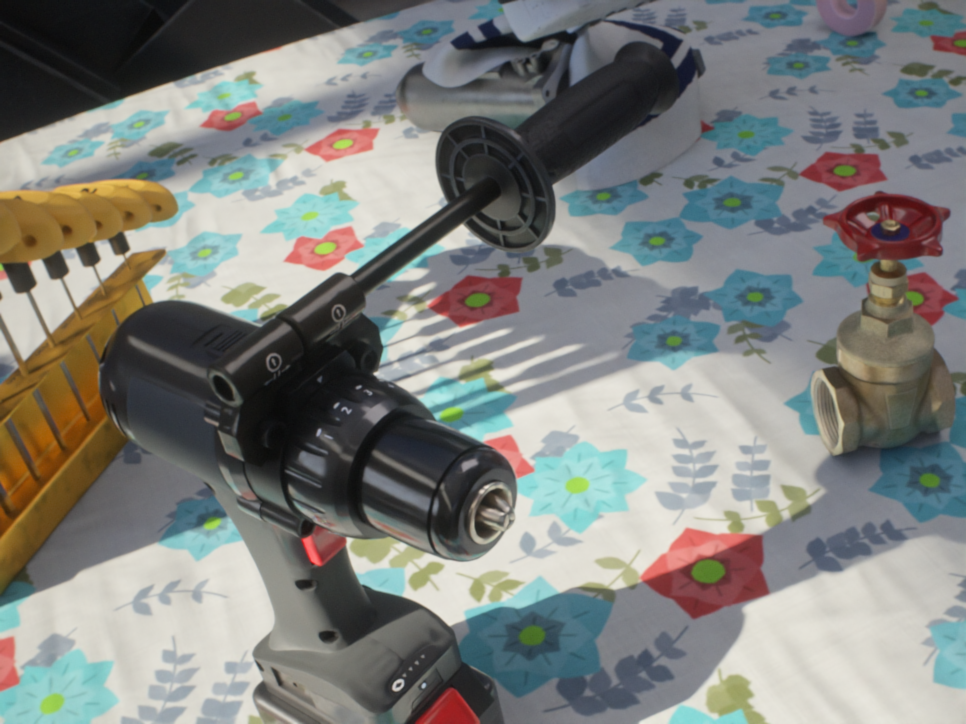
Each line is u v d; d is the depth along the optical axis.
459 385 0.840
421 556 0.723
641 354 0.840
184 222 1.071
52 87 1.790
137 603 0.723
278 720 0.593
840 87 1.110
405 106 1.104
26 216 0.659
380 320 0.911
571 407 0.807
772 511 0.714
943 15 1.215
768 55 1.179
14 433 0.754
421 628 0.563
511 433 0.795
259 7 1.787
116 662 0.690
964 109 1.054
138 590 0.731
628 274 0.915
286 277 0.975
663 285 0.899
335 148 1.138
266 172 1.121
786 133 1.053
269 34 1.836
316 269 0.978
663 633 0.657
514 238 0.522
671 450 0.764
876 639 0.635
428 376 0.852
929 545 0.679
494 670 0.653
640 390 0.811
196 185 1.122
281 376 0.441
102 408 0.827
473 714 0.575
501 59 1.045
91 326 0.786
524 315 0.892
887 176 0.980
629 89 0.542
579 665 0.648
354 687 0.541
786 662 0.632
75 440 0.803
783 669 0.629
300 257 0.996
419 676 0.553
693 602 0.671
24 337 0.966
